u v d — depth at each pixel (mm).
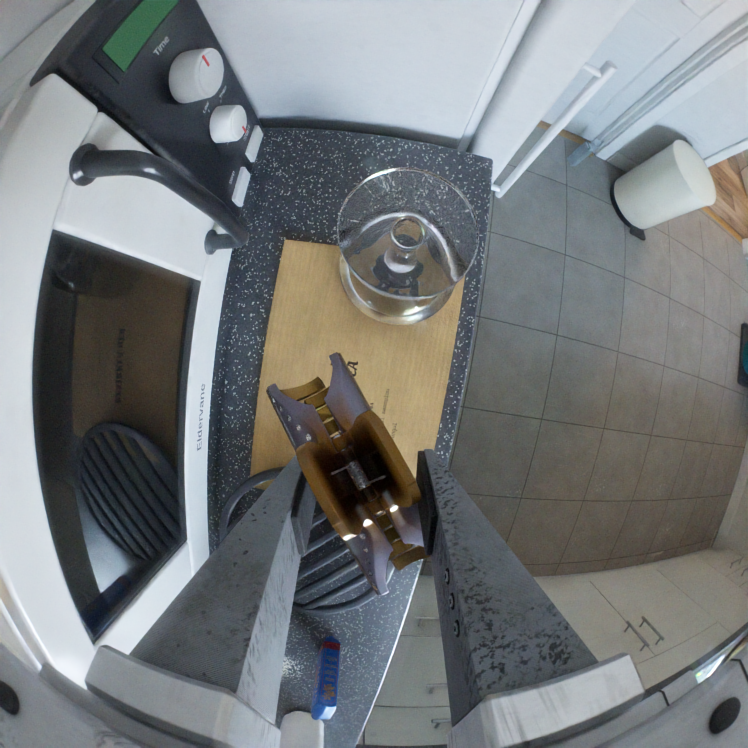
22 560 75
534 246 1191
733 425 1265
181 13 90
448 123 279
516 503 1272
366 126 309
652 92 622
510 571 62
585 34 110
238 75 220
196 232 218
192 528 272
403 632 866
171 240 189
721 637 489
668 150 730
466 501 87
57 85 52
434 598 1058
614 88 733
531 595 55
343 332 307
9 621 63
